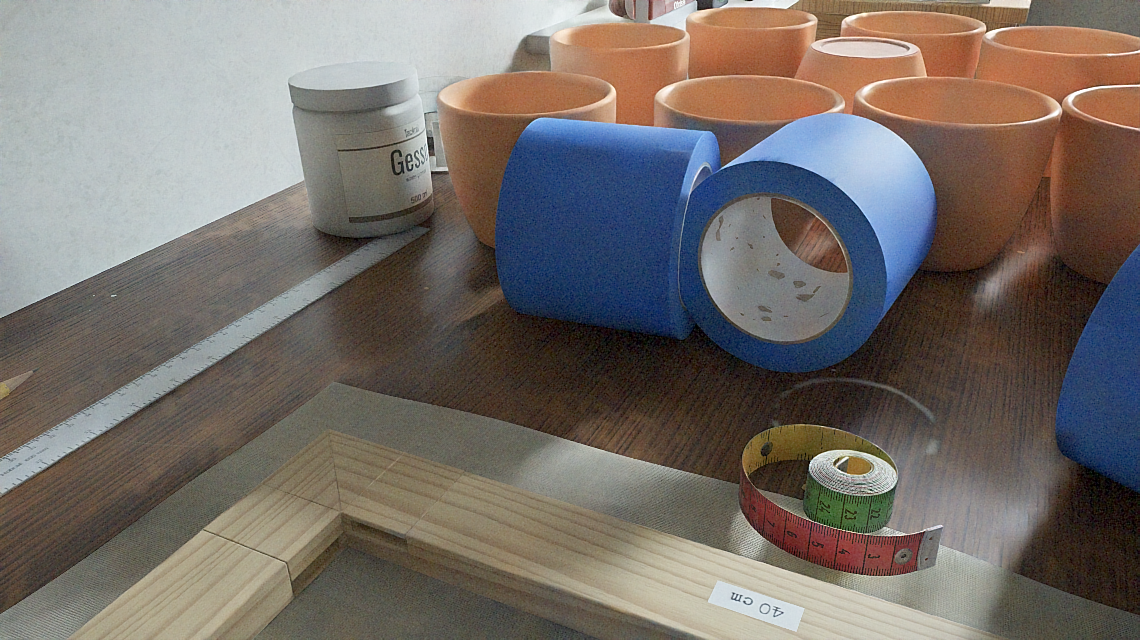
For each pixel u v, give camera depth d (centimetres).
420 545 32.8
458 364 47.4
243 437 41.9
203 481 38.9
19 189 56.0
